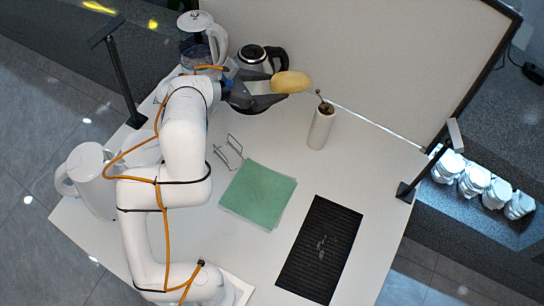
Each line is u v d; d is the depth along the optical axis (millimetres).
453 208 1544
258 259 953
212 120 1177
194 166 559
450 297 1702
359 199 1058
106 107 2241
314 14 979
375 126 1202
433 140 1097
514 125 1174
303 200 1049
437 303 1687
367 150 1149
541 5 1835
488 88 1266
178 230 982
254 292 906
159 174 579
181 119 548
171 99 643
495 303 1668
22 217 1805
